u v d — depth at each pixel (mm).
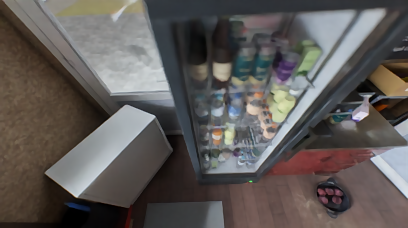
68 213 1181
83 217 1320
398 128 1477
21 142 933
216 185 1660
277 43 585
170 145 1812
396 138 990
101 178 1080
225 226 1429
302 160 1200
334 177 1671
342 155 1132
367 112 1015
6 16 881
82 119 1400
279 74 573
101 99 1475
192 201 1570
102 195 1154
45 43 1015
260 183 1658
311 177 1679
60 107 1194
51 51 1061
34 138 1005
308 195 1569
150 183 1696
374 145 964
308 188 1610
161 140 1615
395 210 1463
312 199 1545
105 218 1308
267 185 1643
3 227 830
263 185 1644
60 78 1206
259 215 1474
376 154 1134
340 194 1507
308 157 1148
